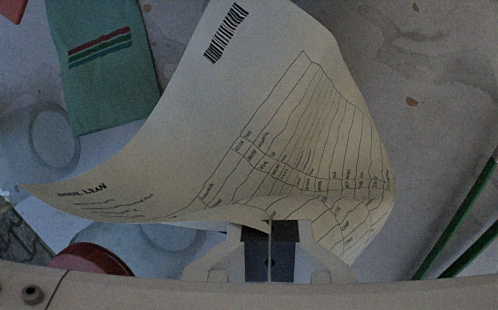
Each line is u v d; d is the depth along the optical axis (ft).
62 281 0.339
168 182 0.826
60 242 1.575
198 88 0.786
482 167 1.067
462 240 1.136
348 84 0.915
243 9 0.705
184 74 0.799
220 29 0.733
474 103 1.030
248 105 0.740
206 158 0.805
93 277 0.350
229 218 0.488
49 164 1.478
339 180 0.868
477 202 1.096
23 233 5.388
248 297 0.330
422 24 1.016
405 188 1.145
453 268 1.112
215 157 0.796
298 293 0.333
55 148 1.448
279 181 0.804
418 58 1.043
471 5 0.964
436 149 1.092
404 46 1.045
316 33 0.696
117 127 1.346
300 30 0.691
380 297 0.323
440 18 0.998
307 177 0.863
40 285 0.331
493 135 1.036
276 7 0.687
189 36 1.197
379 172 0.871
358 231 0.686
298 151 0.812
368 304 0.317
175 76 0.812
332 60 0.777
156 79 1.262
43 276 0.342
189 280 0.387
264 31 0.705
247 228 0.480
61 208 0.608
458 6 0.975
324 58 0.738
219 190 0.809
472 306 0.300
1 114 1.492
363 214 0.701
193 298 0.328
